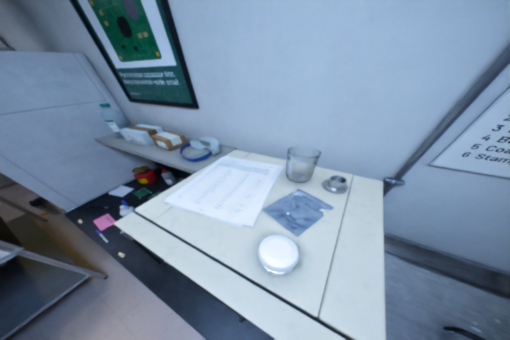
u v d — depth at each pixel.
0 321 1.013
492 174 0.398
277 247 0.247
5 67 0.682
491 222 0.477
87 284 1.347
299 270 0.266
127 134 0.839
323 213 0.367
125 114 1.092
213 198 0.417
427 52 0.324
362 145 0.503
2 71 0.680
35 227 1.630
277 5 0.381
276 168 0.530
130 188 1.209
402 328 0.352
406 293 0.405
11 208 2.147
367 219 0.349
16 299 1.110
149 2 0.512
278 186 0.454
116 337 1.073
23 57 0.708
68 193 1.004
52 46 0.953
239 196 0.421
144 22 0.566
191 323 0.558
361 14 0.331
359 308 0.223
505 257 0.528
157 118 0.942
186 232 0.335
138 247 0.805
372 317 0.214
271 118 0.589
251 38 0.450
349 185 0.448
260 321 0.215
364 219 0.349
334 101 0.458
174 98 0.754
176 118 0.856
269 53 0.454
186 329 1.096
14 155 0.784
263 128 0.636
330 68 0.413
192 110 0.757
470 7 0.271
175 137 0.761
